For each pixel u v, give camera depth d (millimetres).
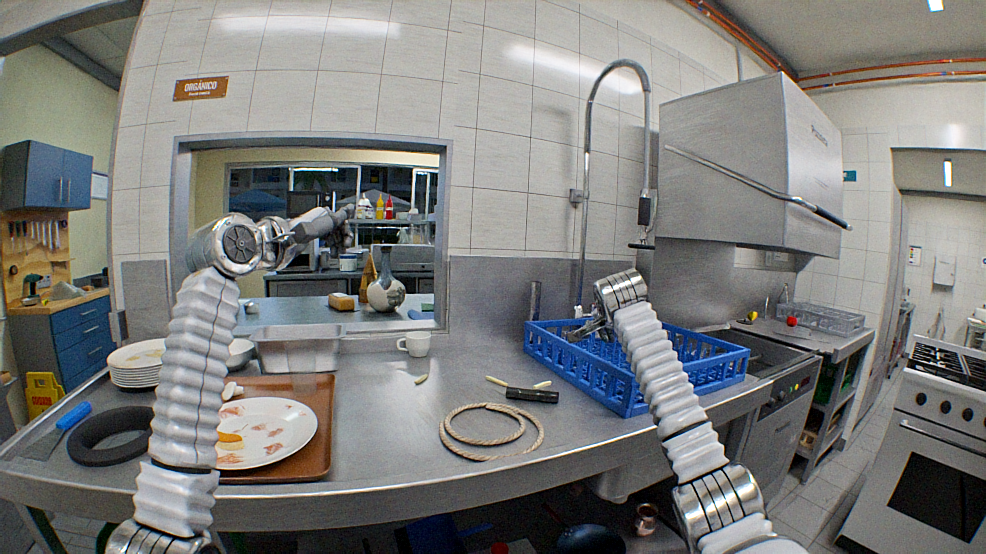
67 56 920
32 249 1028
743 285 1807
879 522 817
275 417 598
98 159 1680
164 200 750
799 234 893
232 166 4119
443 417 706
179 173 773
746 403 794
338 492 415
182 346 237
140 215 720
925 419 742
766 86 826
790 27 1394
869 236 1598
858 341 1330
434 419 694
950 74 784
